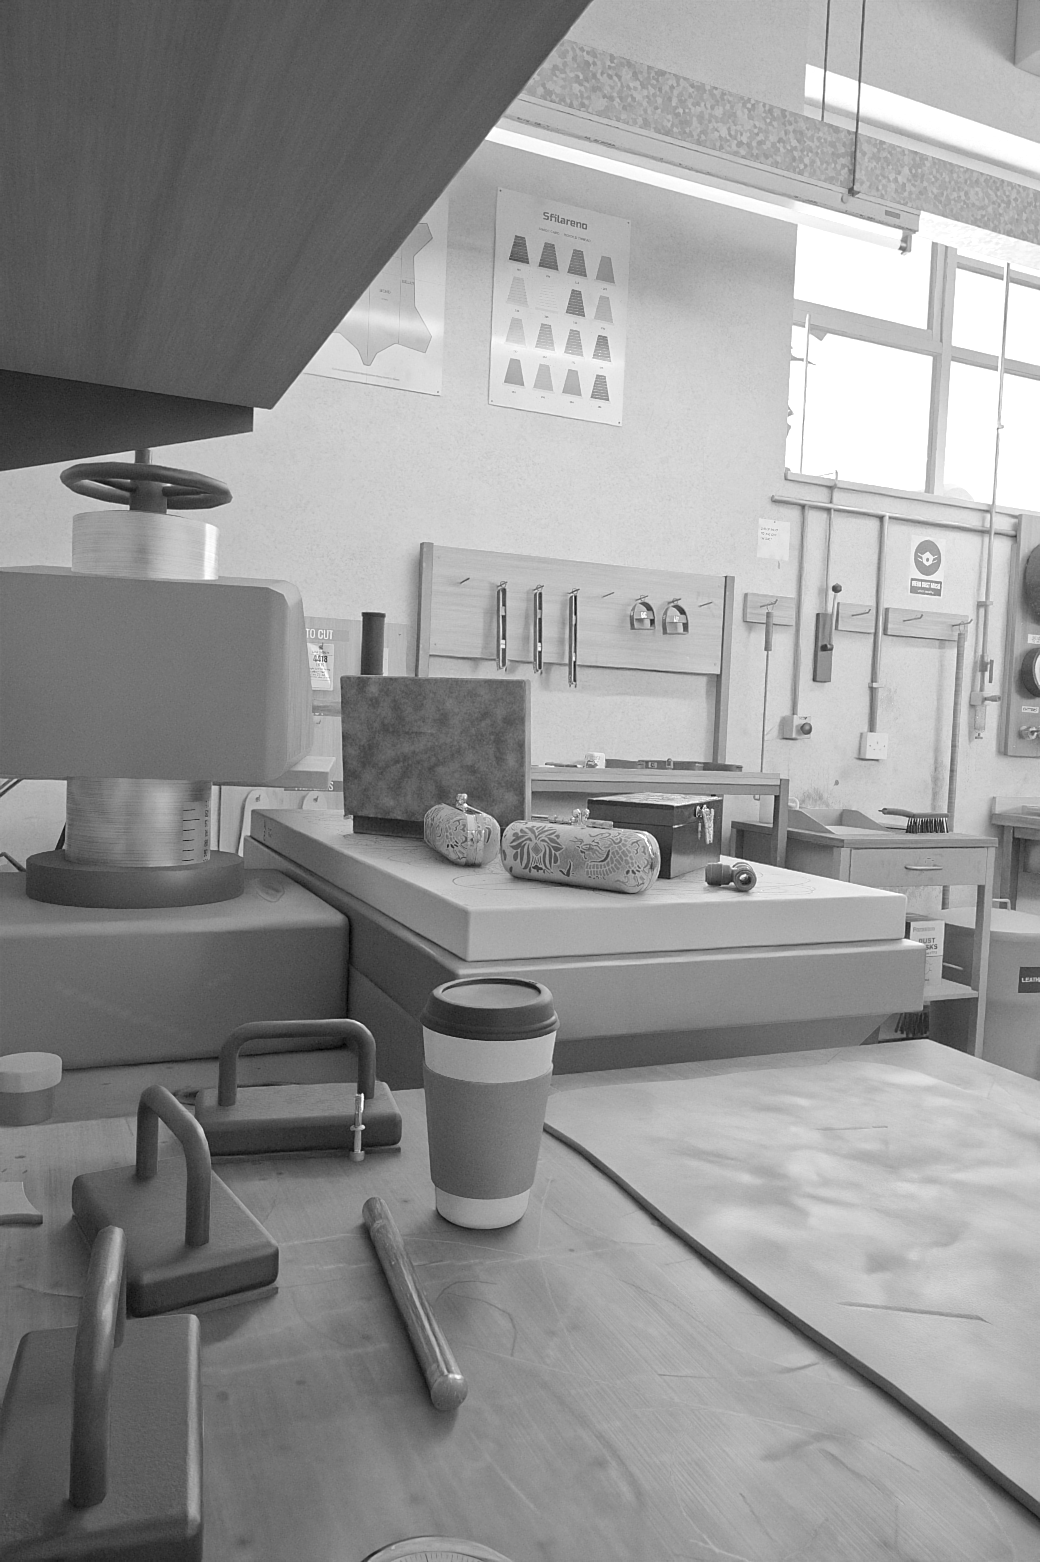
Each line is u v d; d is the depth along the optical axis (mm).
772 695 3509
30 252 407
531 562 3105
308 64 283
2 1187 528
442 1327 430
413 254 2956
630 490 3264
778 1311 451
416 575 3017
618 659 3234
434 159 328
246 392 573
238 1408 375
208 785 1121
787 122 2679
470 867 1043
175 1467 312
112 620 991
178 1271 426
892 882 3052
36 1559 281
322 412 2889
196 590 998
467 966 799
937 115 3670
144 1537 288
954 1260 495
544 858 942
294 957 1025
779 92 3387
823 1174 586
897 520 3668
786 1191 562
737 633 3443
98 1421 295
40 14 267
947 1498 345
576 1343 423
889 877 3046
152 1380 352
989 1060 3344
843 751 3635
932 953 3254
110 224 381
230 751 1025
